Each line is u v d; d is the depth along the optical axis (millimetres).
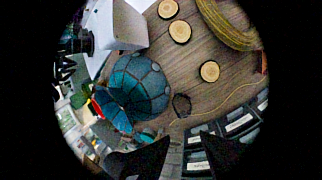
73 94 1134
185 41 128
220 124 175
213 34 108
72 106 997
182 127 232
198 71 150
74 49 216
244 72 105
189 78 163
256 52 70
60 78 96
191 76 160
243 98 125
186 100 187
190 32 118
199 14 100
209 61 127
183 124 225
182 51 145
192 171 129
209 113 180
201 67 138
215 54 123
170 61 162
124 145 584
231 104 146
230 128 115
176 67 163
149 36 152
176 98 193
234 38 72
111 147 338
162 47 154
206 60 135
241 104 133
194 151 143
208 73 137
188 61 149
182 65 157
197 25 112
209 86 154
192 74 157
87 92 1296
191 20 112
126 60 149
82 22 459
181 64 157
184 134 213
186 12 107
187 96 167
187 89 174
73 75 958
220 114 169
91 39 291
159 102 161
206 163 86
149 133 265
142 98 147
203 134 52
